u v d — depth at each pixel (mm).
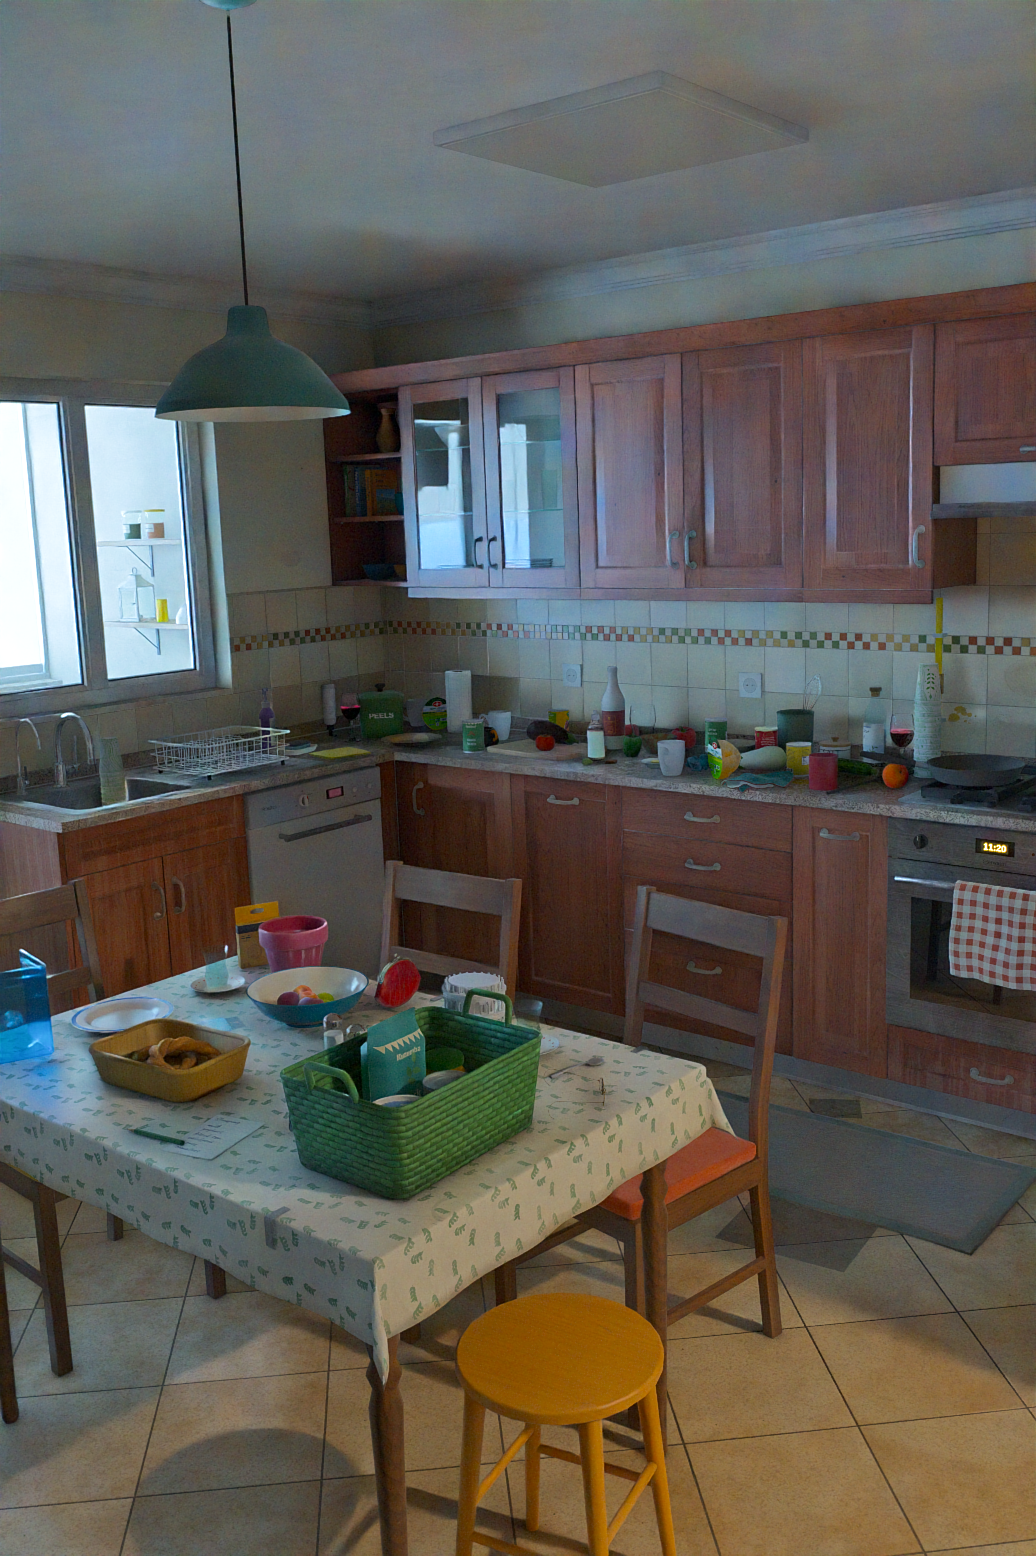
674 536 4368
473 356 4725
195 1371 2848
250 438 5080
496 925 4799
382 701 5214
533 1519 2354
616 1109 2252
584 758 4652
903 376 3839
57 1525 2411
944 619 4205
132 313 4652
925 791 3802
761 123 2972
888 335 3842
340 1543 2348
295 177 3408
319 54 2517
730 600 4294
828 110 2988
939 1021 3776
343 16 2331
